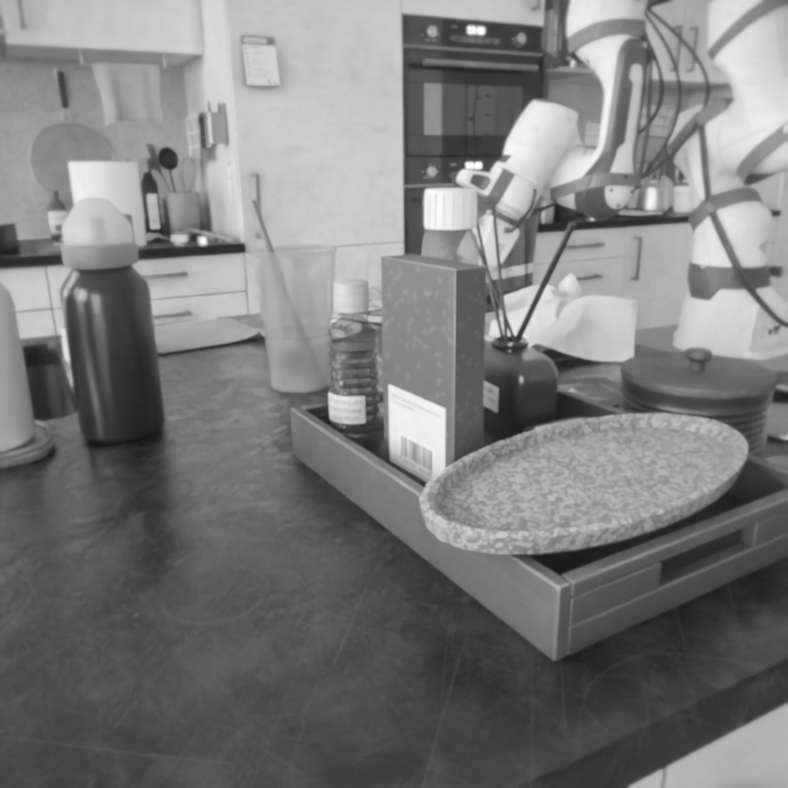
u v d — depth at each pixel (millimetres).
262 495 541
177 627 387
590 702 328
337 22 2360
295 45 2317
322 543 471
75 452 630
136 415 644
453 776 290
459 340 469
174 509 521
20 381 612
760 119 1040
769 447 617
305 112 2386
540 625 359
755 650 361
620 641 370
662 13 3261
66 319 621
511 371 590
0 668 357
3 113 2532
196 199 2672
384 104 2505
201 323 1133
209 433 670
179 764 298
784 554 443
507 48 2669
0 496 546
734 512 412
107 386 628
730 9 1036
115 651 368
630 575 369
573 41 1117
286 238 2466
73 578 435
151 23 2379
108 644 374
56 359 1027
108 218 606
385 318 533
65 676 351
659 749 322
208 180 2675
